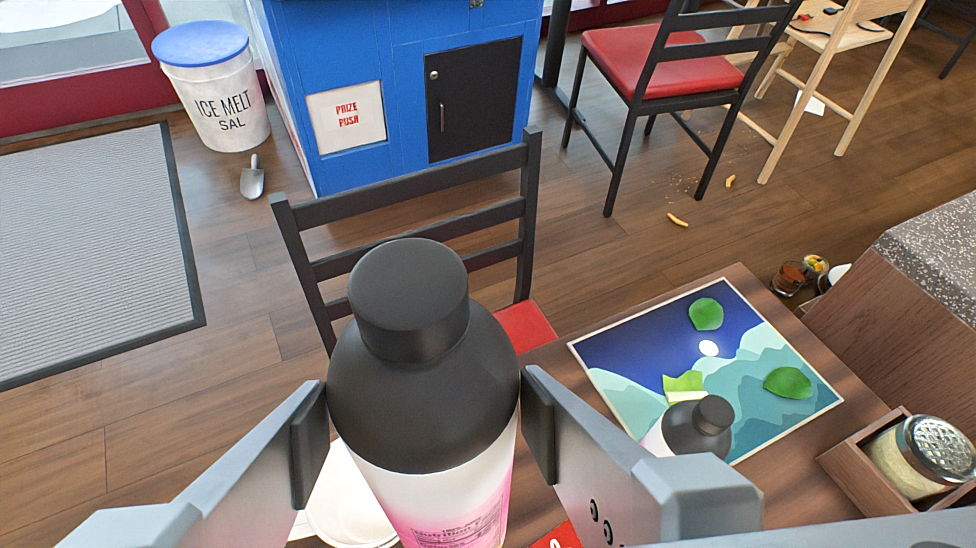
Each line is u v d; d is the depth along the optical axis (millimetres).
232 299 1548
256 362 1420
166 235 1683
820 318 750
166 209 1756
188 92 1764
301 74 1341
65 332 1441
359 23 1312
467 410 119
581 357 617
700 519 60
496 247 898
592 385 598
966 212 656
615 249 1752
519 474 530
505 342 134
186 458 1250
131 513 61
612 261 1717
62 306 1494
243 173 1858
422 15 1371
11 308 1481
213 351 1435
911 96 2475
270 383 1383
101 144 1953
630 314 664
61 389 1344
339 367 125
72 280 1553
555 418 114
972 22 3012
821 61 1657
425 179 735
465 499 148
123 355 1414
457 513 155
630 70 1581
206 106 1803
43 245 1632
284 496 102
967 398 605
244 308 1530
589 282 1656
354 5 1274
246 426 1306
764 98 2400
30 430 1274
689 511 60
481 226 850
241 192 1806
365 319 101
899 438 483
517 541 491
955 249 612
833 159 2130
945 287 588
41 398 1326
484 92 1649
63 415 1301
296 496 109
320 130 1507
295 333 1484
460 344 114
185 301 1525
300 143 1548
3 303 1490
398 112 1561
